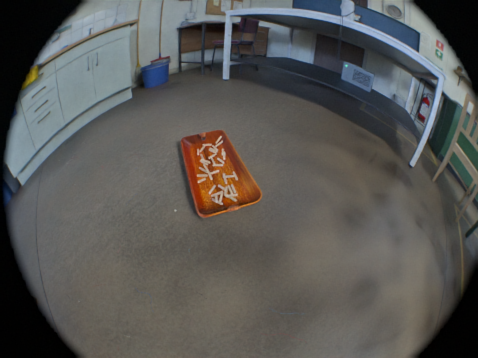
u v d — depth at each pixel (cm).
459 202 64.3
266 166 75.7
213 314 36.0
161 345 25.8
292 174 73.4
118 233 48.3
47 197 49.3
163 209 57.6
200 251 48.8
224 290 41.3
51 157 75.3
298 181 70.8
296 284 43.0
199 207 54.9
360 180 74.0
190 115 105.9
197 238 51.6
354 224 57.2
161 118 103.7
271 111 114.9
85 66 71.3
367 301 36.0
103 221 50.2
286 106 124.0
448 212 58.8
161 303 35.7
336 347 26.4
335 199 65.3
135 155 76.9
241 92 139.7
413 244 48.0
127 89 132.4
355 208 62.4
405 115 111.5
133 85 170.5
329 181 72.0
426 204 64.6
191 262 46.1
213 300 38.9
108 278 36.2
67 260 33.3
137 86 174.6
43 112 51.5
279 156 81.0
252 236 53.5
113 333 22.6
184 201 60.8
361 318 32.0
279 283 43.4
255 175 71.7
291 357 26.3
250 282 43.4
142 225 52.2
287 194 65.9
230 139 88.1
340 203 64.0
